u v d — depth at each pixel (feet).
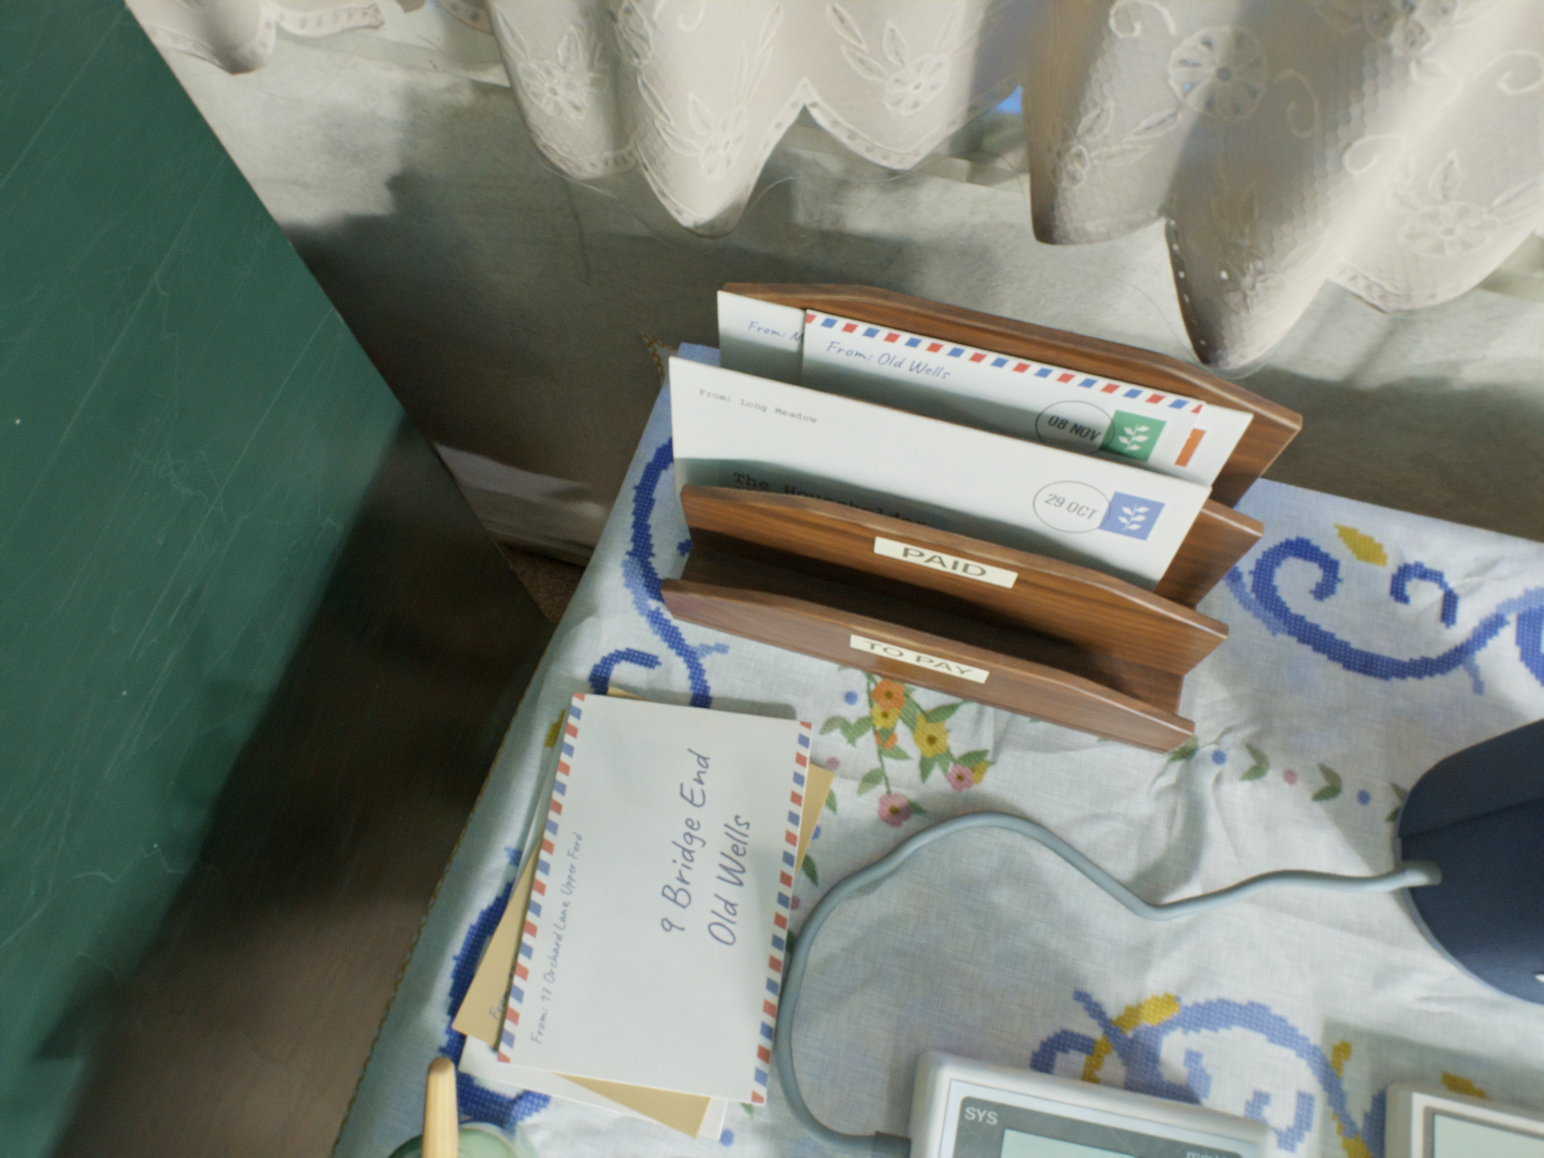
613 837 1.598
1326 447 2.364
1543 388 2.006
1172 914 1.521
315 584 2.075
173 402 1.580
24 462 1.356
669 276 2.511
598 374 3.051
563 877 1.580
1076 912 1.553
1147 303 2.114
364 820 2.545
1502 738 1.430
